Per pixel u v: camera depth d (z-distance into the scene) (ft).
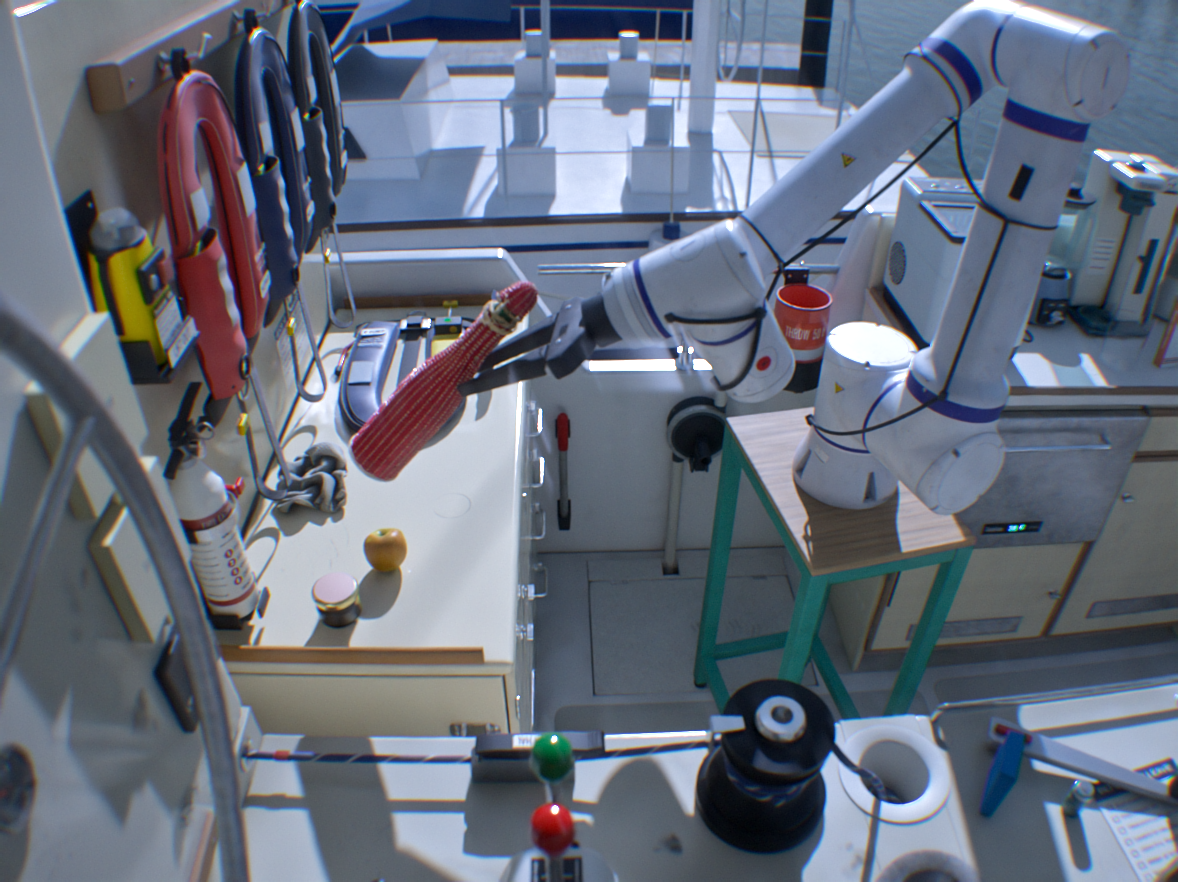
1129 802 3.060
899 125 3.536
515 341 3.573
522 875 2.579
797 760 2.804
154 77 3.208
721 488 5.964
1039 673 7.267
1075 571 6.723
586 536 8.516
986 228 3.606
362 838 3.049
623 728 6.936
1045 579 6.730
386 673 4.008
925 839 3.023
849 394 4.587
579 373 7.390
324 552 4.580
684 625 7.847
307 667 3.978
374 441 3.670
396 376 6.001
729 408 7.661
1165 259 6.067
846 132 3.590
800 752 2.828
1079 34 3.005
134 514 1.798
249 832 3.038
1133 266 6.116
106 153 3.119
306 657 3.938
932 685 7.228
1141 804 3.045
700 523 8.468
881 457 4.435
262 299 4.236
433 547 4.625
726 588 8.221
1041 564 6.617
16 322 1.280
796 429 5.594
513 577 4.462
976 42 3.424
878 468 4.874
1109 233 6.156
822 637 7.705
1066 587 6.801
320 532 4.707
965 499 4.264
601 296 3.303
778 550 8.644
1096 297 6.500
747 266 3.034
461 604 4.295
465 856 3.006
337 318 6.689
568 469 8.007
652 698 7.188
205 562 3.763
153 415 3.616
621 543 8.589
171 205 3.239
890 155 3.594
